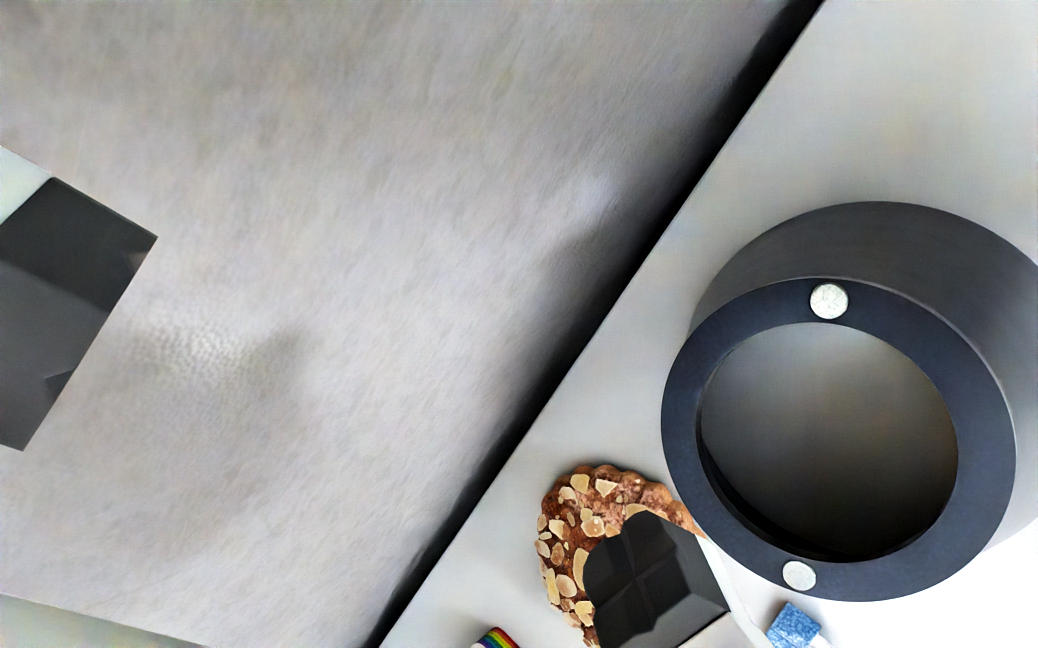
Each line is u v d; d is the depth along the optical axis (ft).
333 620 1.277
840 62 0.762
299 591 1.028
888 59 0.735
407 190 0.541
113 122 0.340
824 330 0.834
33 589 0.559
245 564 0.821
